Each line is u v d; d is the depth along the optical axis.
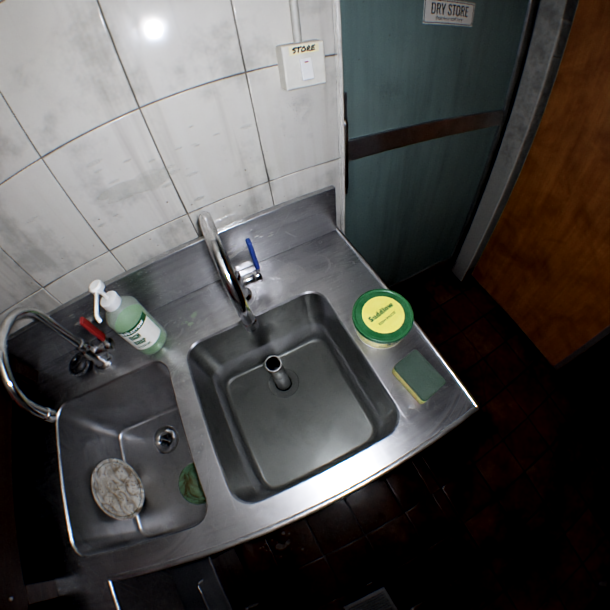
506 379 1.365
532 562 0.819
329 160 0.675
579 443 1.085
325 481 0.468
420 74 0.699
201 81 0.419
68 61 0.287
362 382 0.691
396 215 1.158
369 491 1.150
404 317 0.590
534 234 1.126
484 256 1.500
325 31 0.431
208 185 0.583
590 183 0.775
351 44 0.568
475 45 0.669
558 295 1.112
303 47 0.416
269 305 0.703
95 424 0.687
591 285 0.926
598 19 0.446
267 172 0.629
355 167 0.879
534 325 1.318
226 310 0.706
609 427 1.085
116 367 0.635
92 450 0.629
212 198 0.611
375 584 0.900
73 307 0.585
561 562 0.777
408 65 0.664
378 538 1.021
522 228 1.179
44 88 0.293
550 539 0.858
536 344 1.342
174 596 0.472
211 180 0.577
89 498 0.518
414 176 1.027
